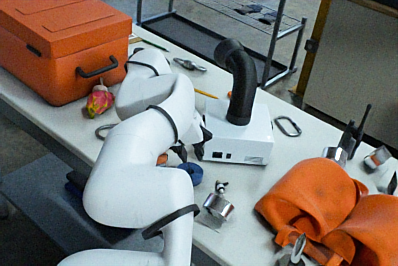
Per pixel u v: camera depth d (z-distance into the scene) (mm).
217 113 1522
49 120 1556
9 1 1646
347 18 2965
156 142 721
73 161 1618
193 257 1378
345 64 3103
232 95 1443
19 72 1681
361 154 1619
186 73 1907
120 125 712
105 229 2086
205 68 1921
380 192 1474
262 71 3888
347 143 1542
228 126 1473
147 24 4312
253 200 1377
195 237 1243
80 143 1483
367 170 1553
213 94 1806
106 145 680
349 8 2930
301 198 1269
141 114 728
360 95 3125
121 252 610
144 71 862
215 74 1929
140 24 4271
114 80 1751
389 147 3263
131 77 859
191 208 606
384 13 2795
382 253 1141
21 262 2178
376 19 2850
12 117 1793
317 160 1396
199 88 1828
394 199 1306
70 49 1527
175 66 1941
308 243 1259
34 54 1552
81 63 1590
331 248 1218
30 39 1531
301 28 3641
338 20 3009
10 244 2249
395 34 2814
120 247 2019
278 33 3438
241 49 1467
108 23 1605
